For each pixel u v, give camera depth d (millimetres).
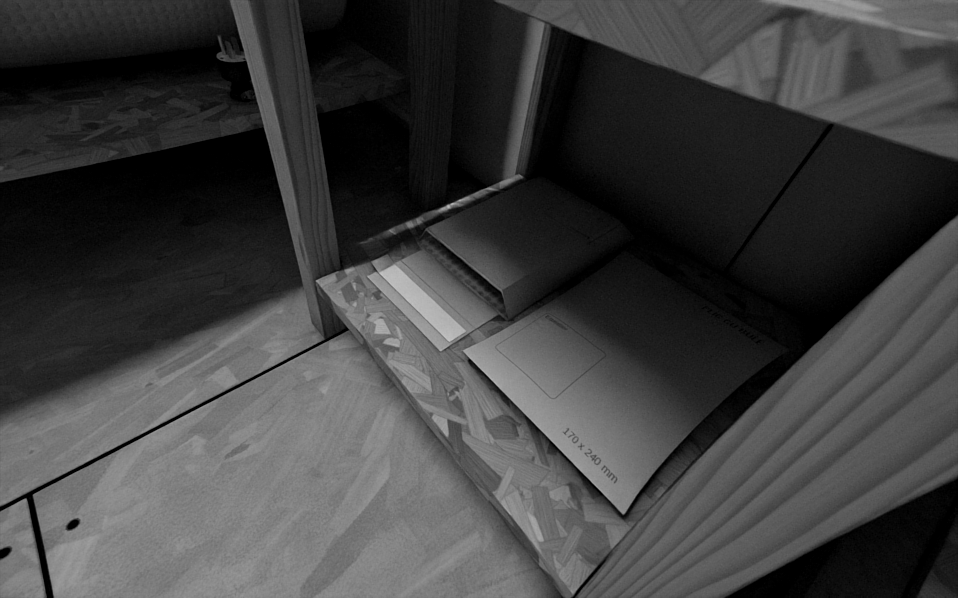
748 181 490
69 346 543
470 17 684
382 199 775
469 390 409
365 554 411
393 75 664
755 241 508
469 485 454
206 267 640
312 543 415
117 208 713
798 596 353
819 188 451
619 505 337
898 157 406
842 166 433
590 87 579
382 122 958
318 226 456
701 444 390
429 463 466
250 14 324
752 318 491
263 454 465
